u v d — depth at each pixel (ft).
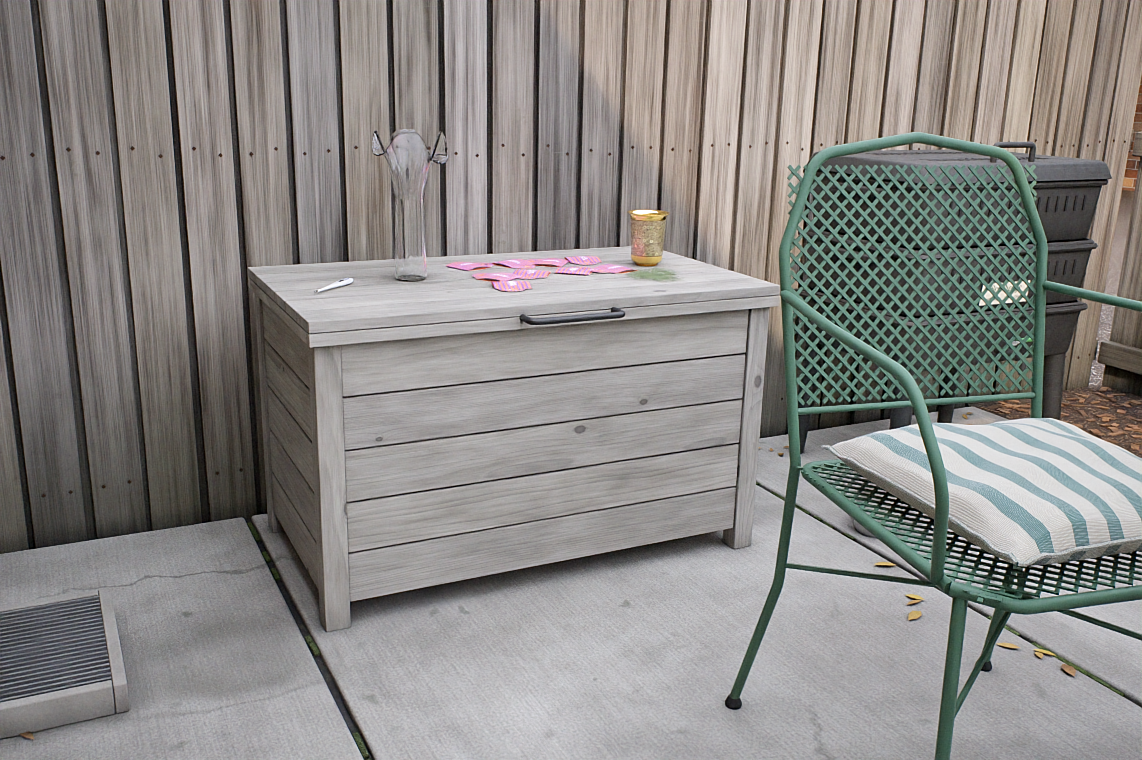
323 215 7.508
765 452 9.291
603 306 6.357
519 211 8.158
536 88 8.016
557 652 6.020
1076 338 11.359
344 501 6.001
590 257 7.596
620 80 8.244
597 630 6.267
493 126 7.885
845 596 6.754
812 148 9.240
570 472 6.640
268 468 7.316
